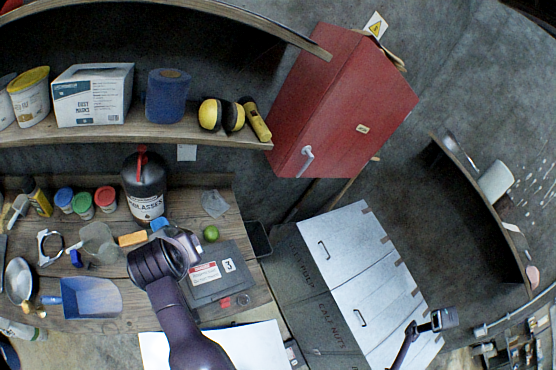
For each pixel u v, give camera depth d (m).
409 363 0.583
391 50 0.646
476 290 0.638
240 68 0.508
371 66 0.424
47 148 0.291
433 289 0.904
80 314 0.229
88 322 0.235
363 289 0.902
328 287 0.887
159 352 0.346
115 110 0.290
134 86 0.394
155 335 0.382
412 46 0.649
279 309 1.355
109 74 0.240
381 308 0.832
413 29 0.560
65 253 0.308
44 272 0.203
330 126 0.567
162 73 0.344
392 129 0.740
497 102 0.555
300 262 1.108
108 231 0.475
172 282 0.138
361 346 0.677
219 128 0.492
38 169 0.293
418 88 0.942
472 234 0.742
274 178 1.098
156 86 0.318
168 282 0.134
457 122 0.817
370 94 0.515
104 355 0.434
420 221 1.057
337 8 0.438
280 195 1.288
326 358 0.872
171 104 0.367
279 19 0.429
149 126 0.367
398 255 1.087
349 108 0.533
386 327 0.754
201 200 0.789
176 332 0.099
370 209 1.301
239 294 0.594
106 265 0.400
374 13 0.470
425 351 0.627
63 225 0.352
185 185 0.795
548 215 0.282
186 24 0.337
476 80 0.643
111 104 0.273
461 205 0.822
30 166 0.253
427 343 0.663
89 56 0.236
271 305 1.355
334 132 0.599
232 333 0.521
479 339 0.474
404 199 1.163
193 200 0.773
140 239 0.526
